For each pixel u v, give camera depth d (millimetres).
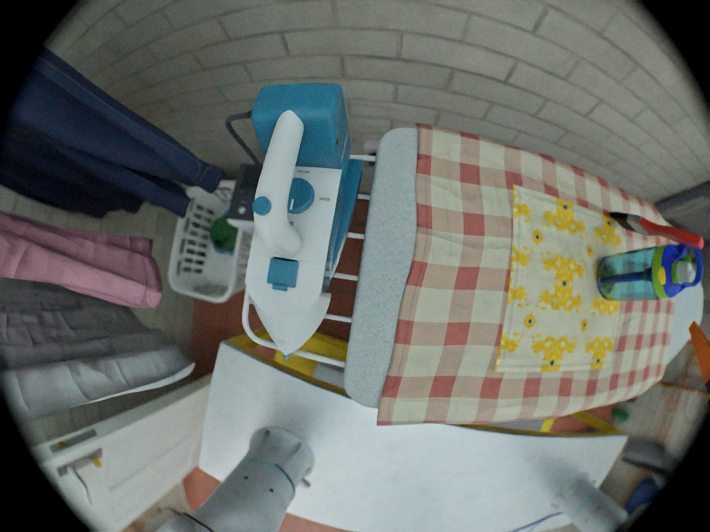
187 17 277
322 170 289
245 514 224
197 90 531
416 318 312
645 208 301
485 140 331
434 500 443
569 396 279
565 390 282
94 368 179
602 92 296
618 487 573
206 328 1210
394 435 475
